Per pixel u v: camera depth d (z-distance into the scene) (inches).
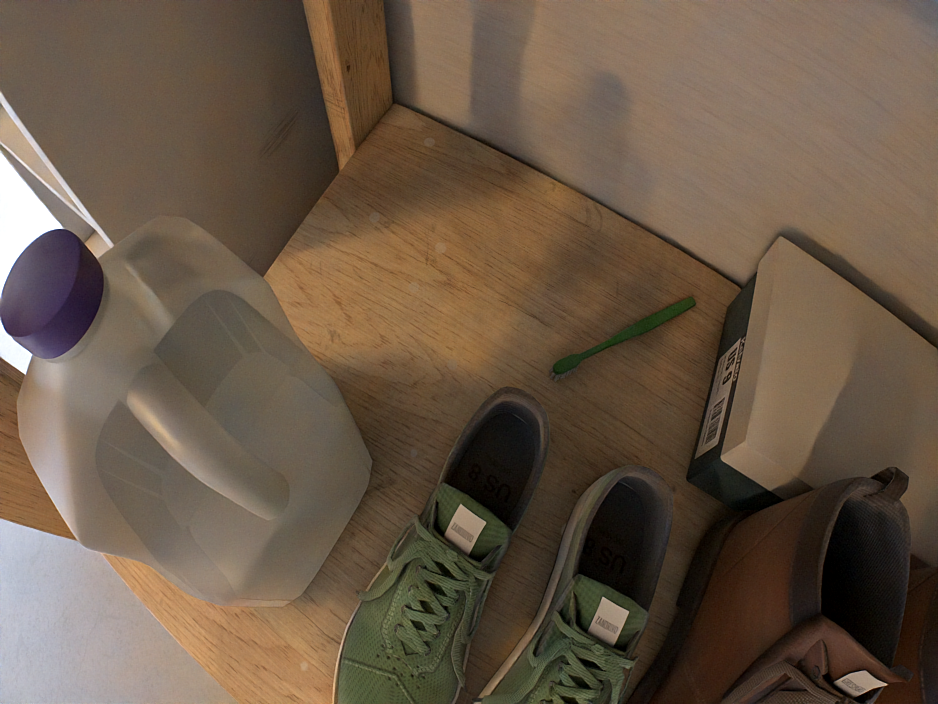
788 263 14.59
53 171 12.93
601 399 17.28
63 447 6.63
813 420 12.40
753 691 9.14
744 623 10.44
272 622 14.22
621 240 20.07
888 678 6.51
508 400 14.89
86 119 12.81
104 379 6.74
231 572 9.94
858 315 13.83
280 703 13.24
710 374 17.65
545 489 16.02
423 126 22.62
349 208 20.63
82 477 6.93
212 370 8.98
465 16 18.09
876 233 13.95
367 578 14.87
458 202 20.76
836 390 12.76
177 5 14.13
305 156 24.92
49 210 25.51
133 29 13.01
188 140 17.26
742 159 15.71
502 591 14.74
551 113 19.42
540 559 15.12
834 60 11.34
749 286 16.89
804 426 12.33
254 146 20.98
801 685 7.97
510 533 12.00
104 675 20.07
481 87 20.43
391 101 23.15
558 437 16.73
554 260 19.62
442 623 11.66
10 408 10.12
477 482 14.97
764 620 9.75
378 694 11.62
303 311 18.65
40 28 10.16
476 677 13.70
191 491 9.79
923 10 8.69
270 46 19.15
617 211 21.25
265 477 9.16
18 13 9.38
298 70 21.49
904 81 10.24
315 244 19.89
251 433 10.60
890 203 12.90
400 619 12.08
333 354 17.94
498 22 17.52
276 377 11.01
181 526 9.65
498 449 15.37
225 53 17.09
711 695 10.22
